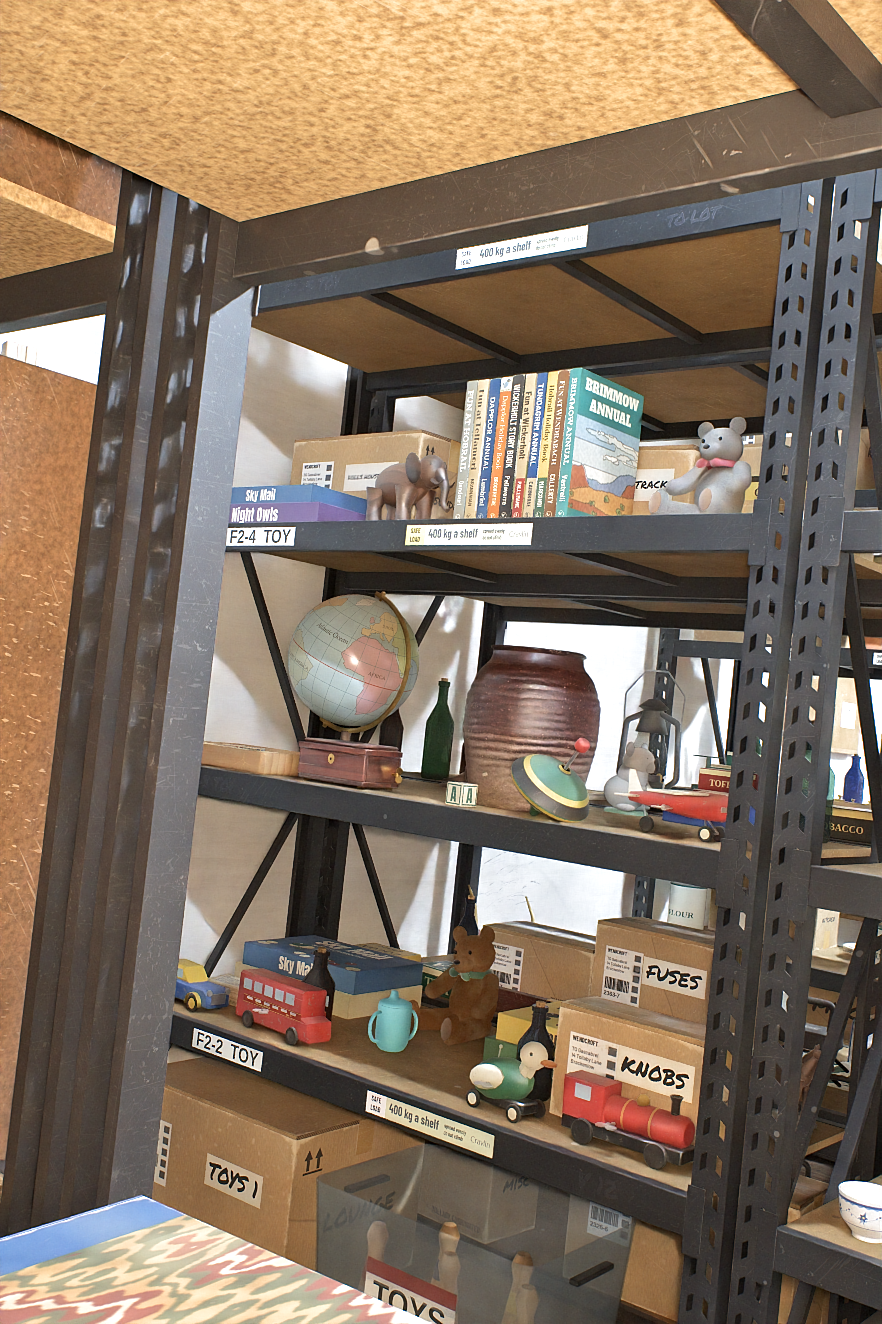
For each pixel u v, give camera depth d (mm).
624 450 2344
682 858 1970
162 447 1022
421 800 2371
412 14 673
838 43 632
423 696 3697
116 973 1015
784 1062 1837
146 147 875
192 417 983
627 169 774
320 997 2547
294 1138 2495
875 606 2490
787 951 1851
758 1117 1853
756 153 721
